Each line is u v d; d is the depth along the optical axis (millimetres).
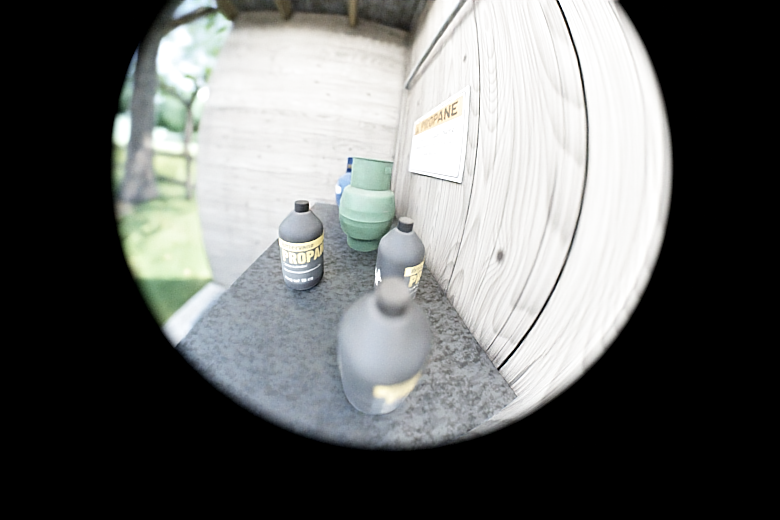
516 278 147
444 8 429
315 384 82
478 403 62
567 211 108
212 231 657
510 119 199
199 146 610
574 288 76
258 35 655
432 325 199
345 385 70
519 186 176
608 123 70
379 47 884
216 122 640
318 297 230
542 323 90
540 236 133
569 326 62
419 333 83
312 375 92
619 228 54
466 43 311
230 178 696
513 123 193
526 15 139
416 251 227
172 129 17225
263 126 741
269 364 85
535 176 154
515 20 161
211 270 642
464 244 269
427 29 615
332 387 84
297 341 133
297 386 73
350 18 749
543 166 144
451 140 359
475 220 254
